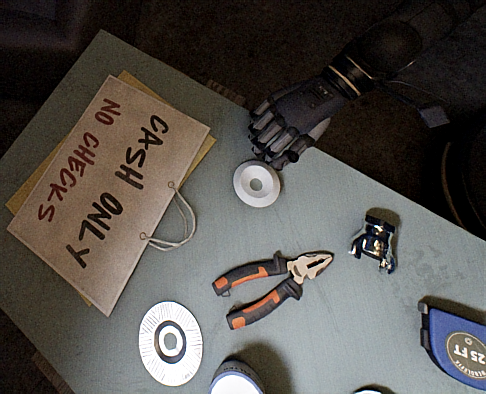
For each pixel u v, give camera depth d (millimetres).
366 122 1496
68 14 1096
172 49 1787
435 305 638
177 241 742
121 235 755
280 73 1635
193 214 739
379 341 635
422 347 624
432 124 552
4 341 1480
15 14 1194
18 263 791
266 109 649
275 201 733
